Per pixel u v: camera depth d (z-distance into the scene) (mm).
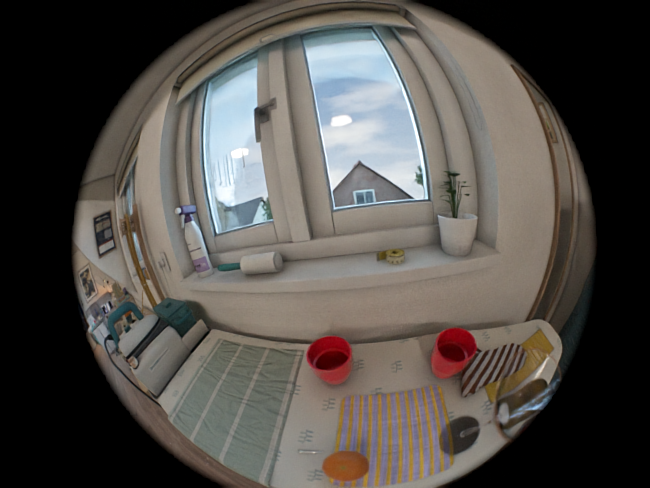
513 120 129
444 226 290
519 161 176
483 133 200
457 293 323
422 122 296
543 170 141
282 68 241
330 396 221
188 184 401
